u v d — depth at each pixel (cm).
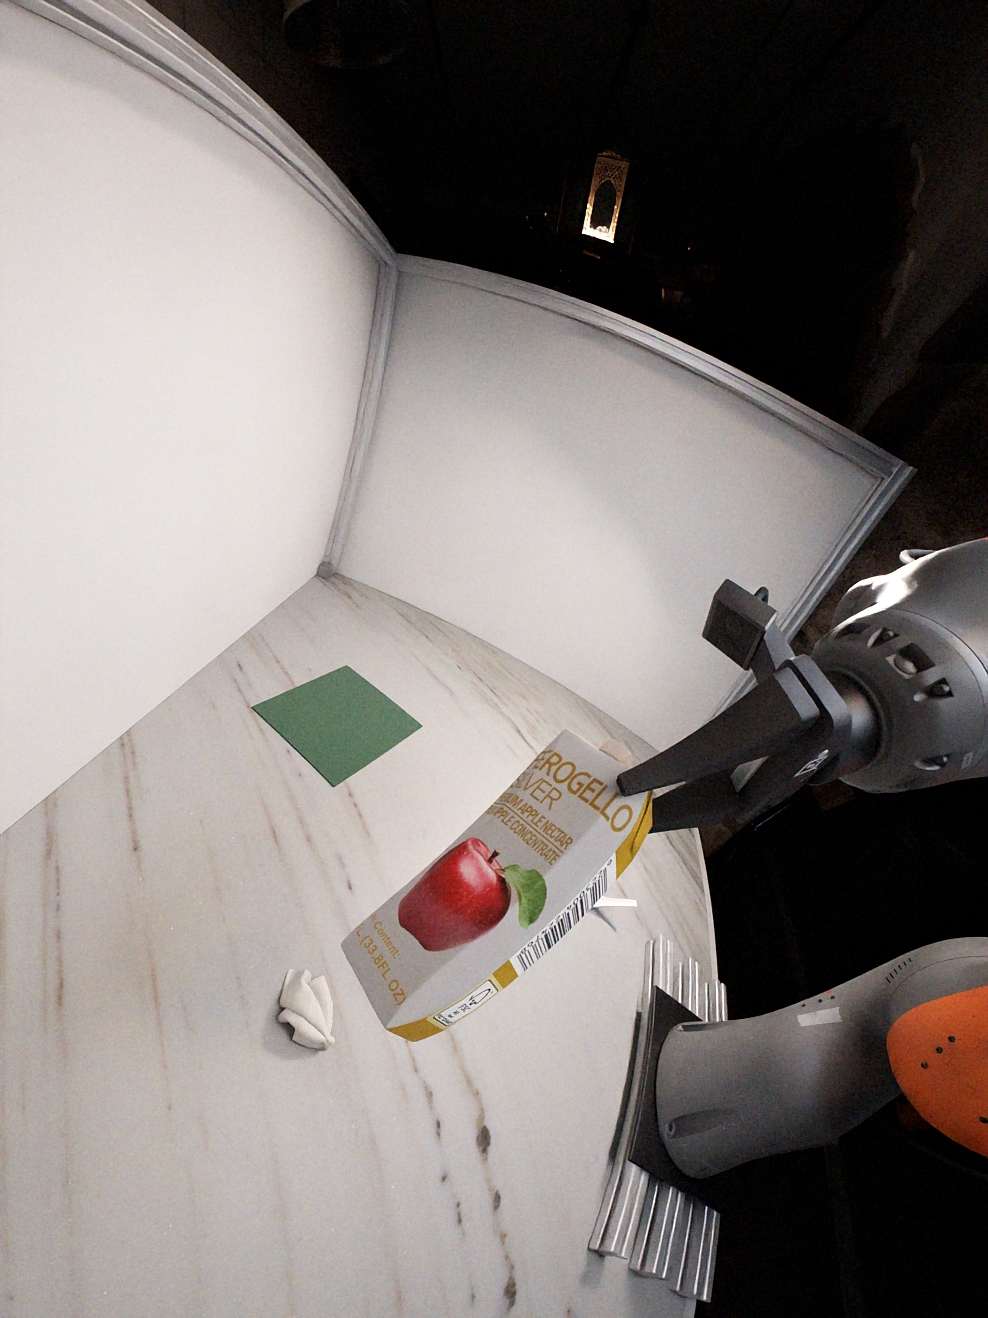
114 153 19.3
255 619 99.5
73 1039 43.9
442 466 84.3
